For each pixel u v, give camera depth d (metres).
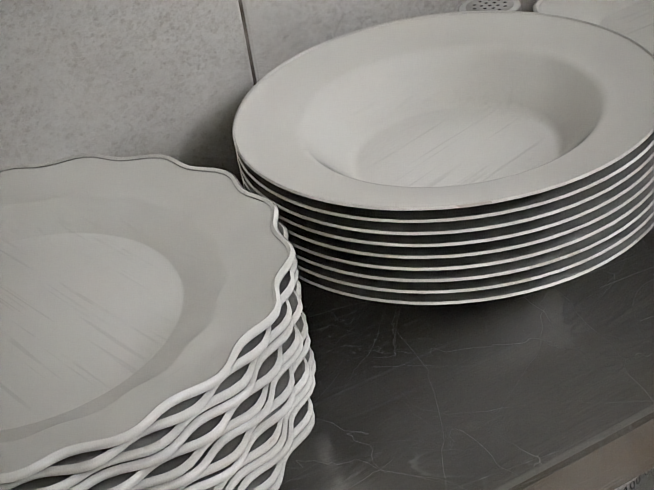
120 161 0.651
